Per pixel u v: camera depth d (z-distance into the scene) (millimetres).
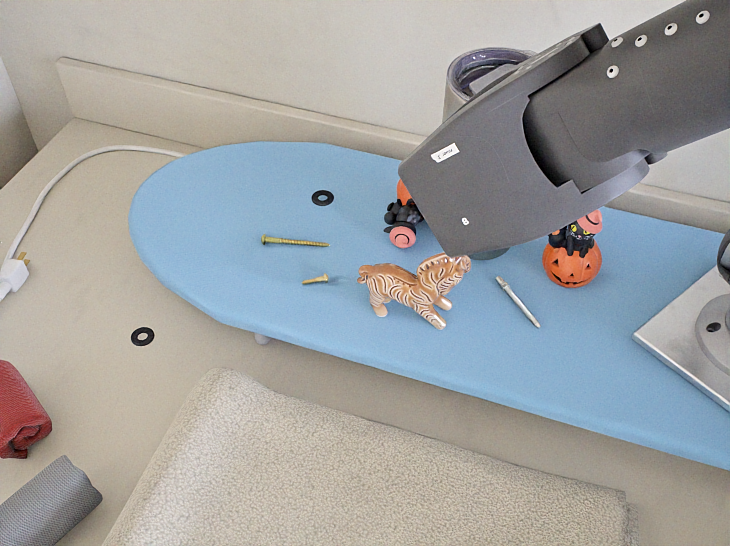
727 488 729
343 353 736
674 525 704
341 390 800
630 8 751
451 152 411
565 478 703
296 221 847
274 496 669
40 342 839
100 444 756
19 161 1190
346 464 693
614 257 814
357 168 909
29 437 735
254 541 642
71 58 1054
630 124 376
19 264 881
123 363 821
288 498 668
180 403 788
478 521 663
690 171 856
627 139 382
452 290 781
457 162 412
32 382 804
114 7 966
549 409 692
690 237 835
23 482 728
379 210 860
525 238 418
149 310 870
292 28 899
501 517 667
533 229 416
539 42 808
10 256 915
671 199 868
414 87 900
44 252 930
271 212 856
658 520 707
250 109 983
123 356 827
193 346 837
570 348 732
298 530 650
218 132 1032
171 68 1006
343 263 805
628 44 374
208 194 876
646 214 893
